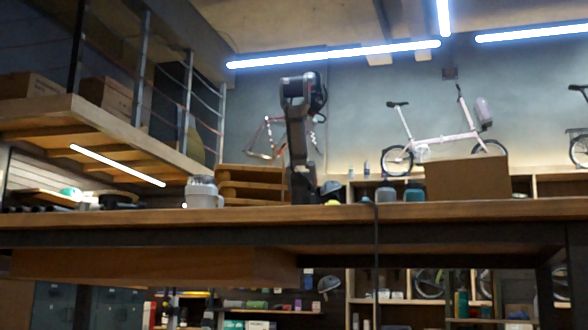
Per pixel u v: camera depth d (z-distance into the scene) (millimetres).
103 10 6753
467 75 6868
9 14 5566
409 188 2057
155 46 7638
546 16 6604
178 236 1564
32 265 1996
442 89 6916
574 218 1262
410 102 6993
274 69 7570
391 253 2067
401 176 6424
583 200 1229
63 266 1957
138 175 6967
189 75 6504
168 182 7366
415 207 1330
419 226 1381
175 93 7935
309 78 1785
